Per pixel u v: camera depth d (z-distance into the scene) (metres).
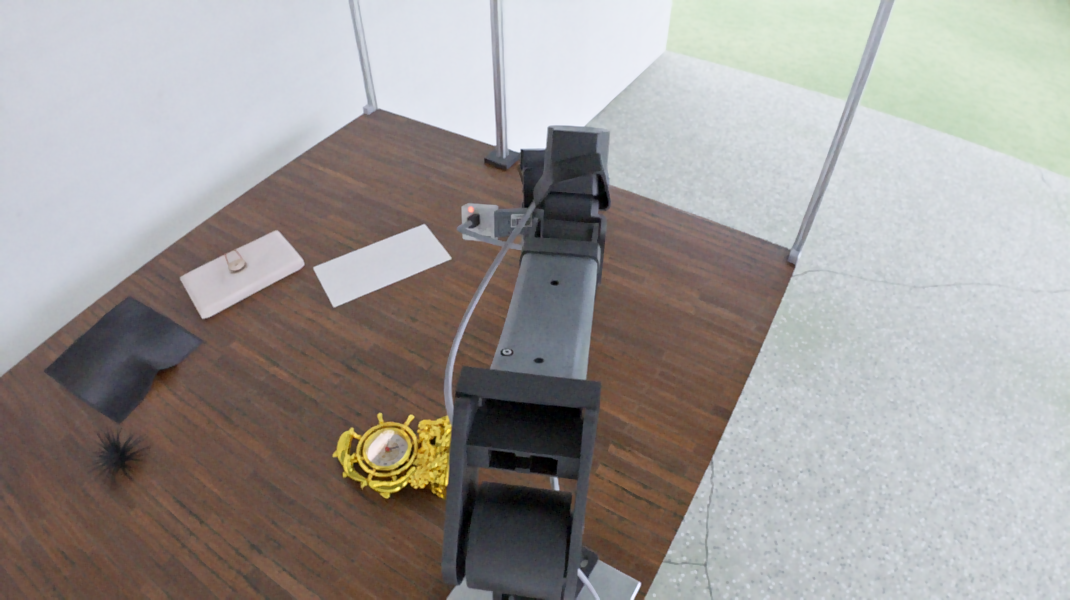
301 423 0.863
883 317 2.233
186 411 0.873
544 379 0.344
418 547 0.740
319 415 0.873
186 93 1.216
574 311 0.426
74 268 1.136
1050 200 2.789
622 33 3.097
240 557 0.724
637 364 0.939
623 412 0.879
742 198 2.733
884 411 1.942
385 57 1.703
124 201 1.185
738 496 1.747
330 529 0.754
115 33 1.029
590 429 0.323
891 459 1.817
